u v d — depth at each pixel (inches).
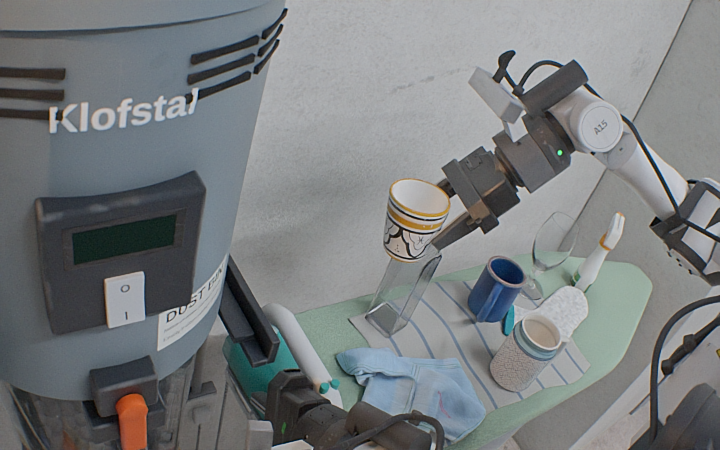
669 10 44.73
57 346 18.05
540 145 27.32
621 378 63.23
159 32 12.13
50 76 11.52
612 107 25.44
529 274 49.65
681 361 80.04
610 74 47.52
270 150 35.21
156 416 21.88
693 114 49.08
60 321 16.14
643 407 91.66
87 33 11.20
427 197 30.88
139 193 14.91
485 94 26.06
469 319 43.75
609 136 26.13
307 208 40.74
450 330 42.44
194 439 56.30
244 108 16.73
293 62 31.24
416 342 40.79
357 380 36.83
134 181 14.82
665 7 44.08
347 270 48.63
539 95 27.15
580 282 48.98
